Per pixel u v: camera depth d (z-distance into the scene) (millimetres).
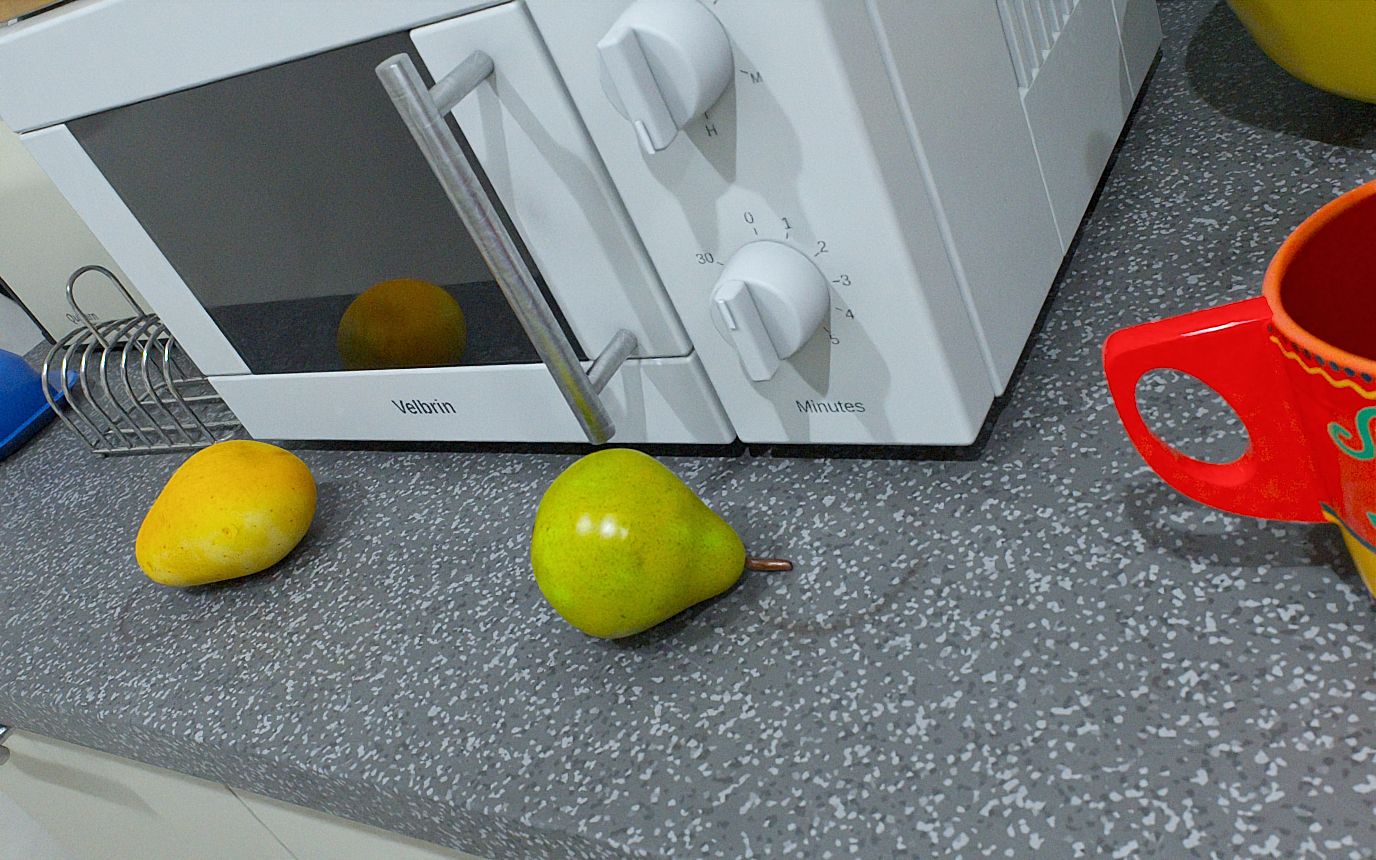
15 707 643
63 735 637
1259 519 395
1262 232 512
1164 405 454
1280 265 316
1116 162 602
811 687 414
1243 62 628
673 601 441
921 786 367
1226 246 514
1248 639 362
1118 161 602
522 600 517
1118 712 360
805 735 399
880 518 467
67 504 791
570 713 452
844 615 434
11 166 868
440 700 488
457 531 580
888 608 428
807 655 426
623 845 395
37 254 925
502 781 439
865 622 428
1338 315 339
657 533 432
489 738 459
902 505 468
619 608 433
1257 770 330
